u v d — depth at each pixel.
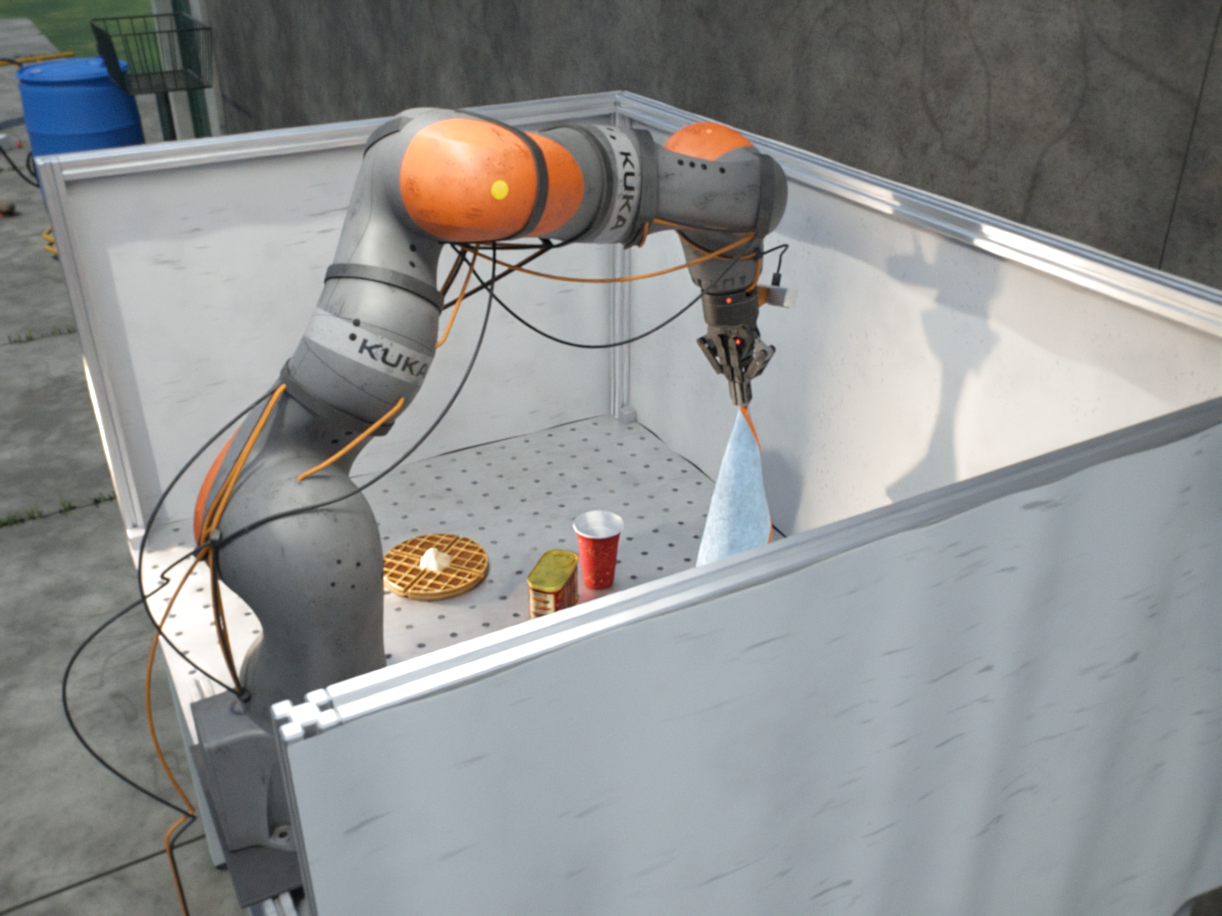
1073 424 1.345
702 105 2.072
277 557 1.135
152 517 1.109
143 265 1.798
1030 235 1.314
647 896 0.781
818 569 0.720
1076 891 1.116
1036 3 1.406
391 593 1.811
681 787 0.745
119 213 1.750
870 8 1.651
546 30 2.515
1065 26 1.378
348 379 1.159
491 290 1.211
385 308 1.160
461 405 2.200
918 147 1.635
